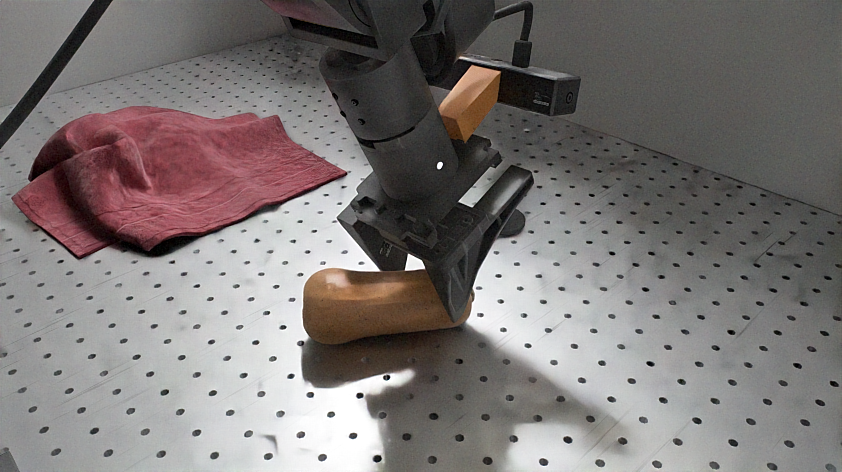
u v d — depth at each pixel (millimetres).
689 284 559
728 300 540
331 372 482
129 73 1036
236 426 443
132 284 578
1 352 509
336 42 365
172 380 480
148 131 730
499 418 443
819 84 610
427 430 436
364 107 384
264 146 788
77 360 499
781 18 611
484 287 562
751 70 650
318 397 462
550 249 607
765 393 456
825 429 429
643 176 719
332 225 650
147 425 445
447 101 466
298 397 463
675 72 711
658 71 725
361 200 462
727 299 541
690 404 449
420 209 433
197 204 683
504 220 459
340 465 415
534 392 462
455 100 463
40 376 486
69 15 946
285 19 380
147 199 675
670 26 694
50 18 931
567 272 577
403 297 486
